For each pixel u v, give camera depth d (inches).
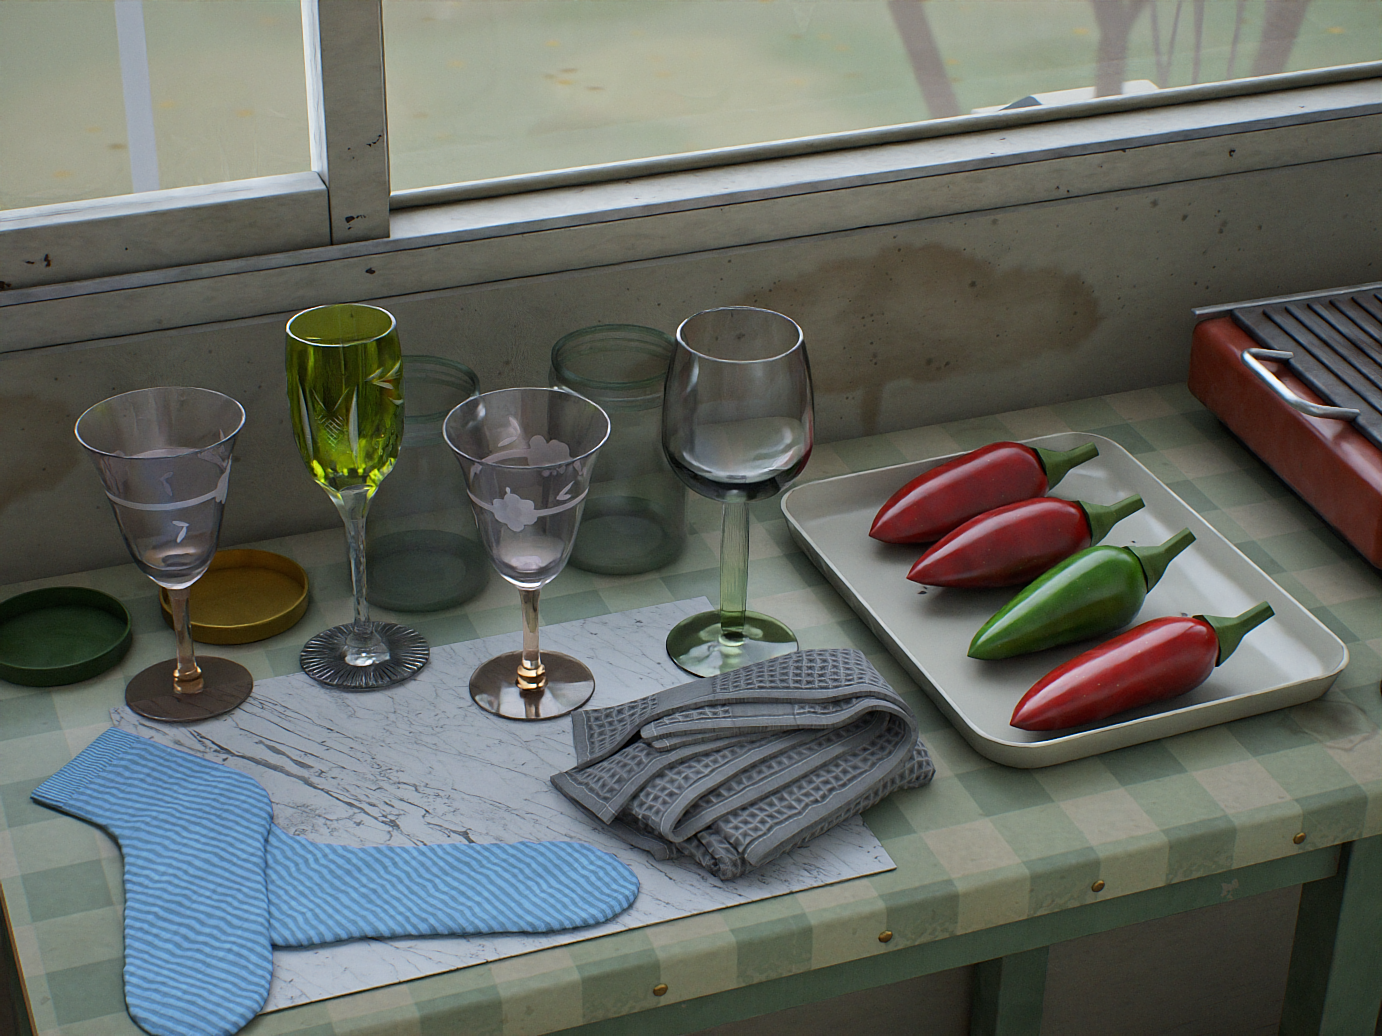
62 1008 49.16
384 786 55.12
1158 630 57.47
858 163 67.10
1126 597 59.54
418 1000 49.50
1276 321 67.28
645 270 64.45
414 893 51.79
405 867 52.48
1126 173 68.56
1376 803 55.70
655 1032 53.68
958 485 63.70
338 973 50.01
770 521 64.85
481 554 63.31
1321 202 70.90
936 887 52.63
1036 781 55.75
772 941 51.38
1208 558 63.03
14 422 60.43
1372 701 58.51
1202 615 58.22
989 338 69.14
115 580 62.05
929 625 60.69
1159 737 56.79
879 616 59.50
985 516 61.89
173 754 55.65
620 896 51.80
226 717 57.18
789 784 53.78
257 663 59.14
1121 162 68.33
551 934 51.08
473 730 56.90
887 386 68.71
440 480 65.24
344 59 59.73
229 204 60.43
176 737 56.52
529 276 63.77
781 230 65.65
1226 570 62.44
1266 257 71.14
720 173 66.42
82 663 58.14
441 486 65.33
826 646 60.08
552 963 50.47
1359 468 61.83
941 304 68.07
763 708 54.94
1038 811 54.84
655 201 64.09
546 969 50.31
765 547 63.78
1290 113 69.62
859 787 53.85
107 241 59.80
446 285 63.06
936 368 69.00
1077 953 81.66
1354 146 70.79
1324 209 71.06
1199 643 57.20
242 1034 48.62
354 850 52.93
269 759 55.88
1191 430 69.20
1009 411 70.54
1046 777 55.87
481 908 51.42
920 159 67.38
